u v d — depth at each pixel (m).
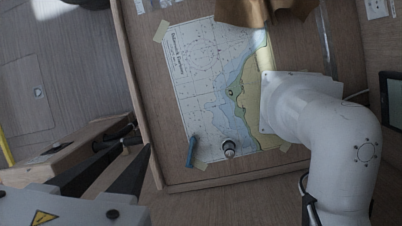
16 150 1.465
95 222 0.093
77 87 1.364
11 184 0.660
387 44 0.383
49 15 1.287
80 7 1.275
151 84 0.499
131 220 0.097
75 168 0.162
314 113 0.280
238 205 0.449
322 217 0.245
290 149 0.515
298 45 0.474
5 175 0.655
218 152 0.521
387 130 0.433
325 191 0.242
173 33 0.478
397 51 0.360
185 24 0.474
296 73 0.467
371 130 0.217
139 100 0.491
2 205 0.094
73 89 1.367
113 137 1.014
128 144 0.889
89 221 0.094
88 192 0.624
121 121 1.224
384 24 0.377
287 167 0.523
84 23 1.292
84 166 0.167
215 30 0.474
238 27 0.472
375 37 0.415
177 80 0.495
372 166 0.221
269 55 0.480
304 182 0.472
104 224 0.093
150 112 0.510
